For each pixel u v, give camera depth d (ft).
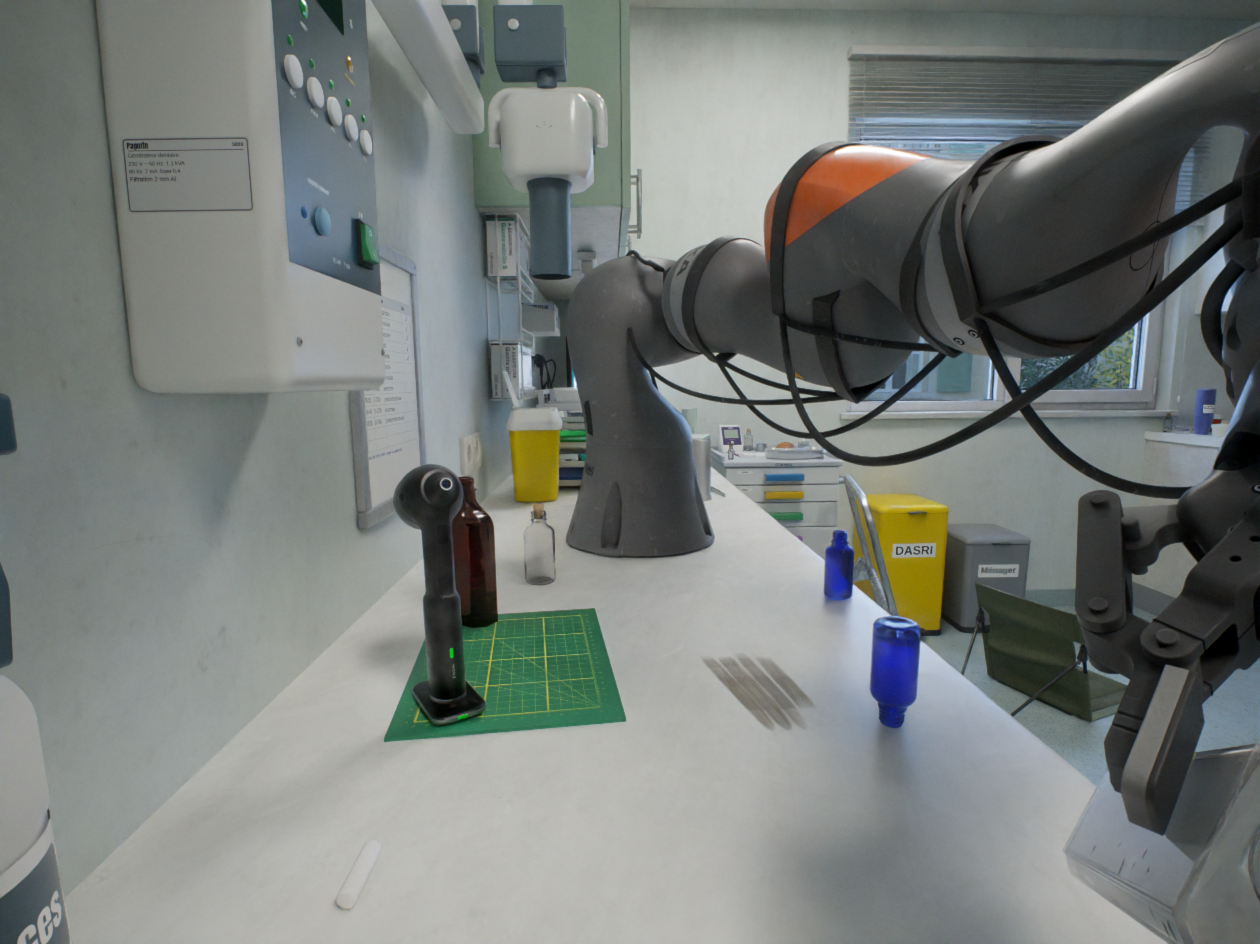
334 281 1.388
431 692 1.608
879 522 9.040
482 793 1.298
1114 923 0.961
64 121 1.047
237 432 1.545
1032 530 10.214
